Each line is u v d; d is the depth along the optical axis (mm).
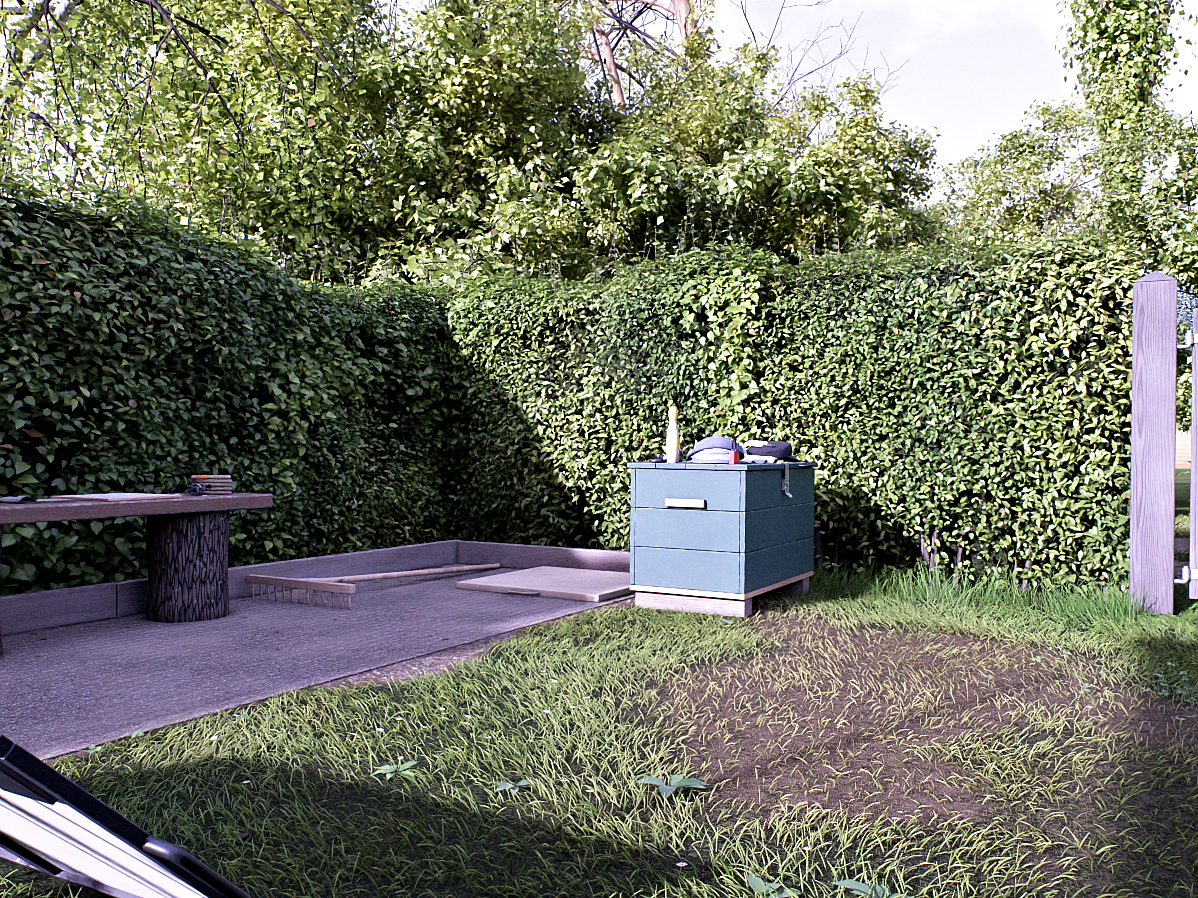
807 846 1567
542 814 1680
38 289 3536
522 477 5496
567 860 1526
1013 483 4365
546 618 3629
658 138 7572
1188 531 7918
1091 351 4168
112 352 3822
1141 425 3901
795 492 4183
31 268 3544
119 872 1236
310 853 1543
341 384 4969
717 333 4902
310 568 4370
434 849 1563
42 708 2346
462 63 7446
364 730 2206
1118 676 2752
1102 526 4120
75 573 3784
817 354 4914
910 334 4449
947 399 4416
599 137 8647
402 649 3058
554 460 5214
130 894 1359
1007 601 3896
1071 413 4232
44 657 2896
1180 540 7113
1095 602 4174
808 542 4346
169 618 3469
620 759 2009
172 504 3364
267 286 4535
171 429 4292
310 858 1524
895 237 9159
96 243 3859
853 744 2124
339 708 2344
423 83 7487
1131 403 4138
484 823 1672
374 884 1412
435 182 7777
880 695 2564
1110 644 3268
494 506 5445
